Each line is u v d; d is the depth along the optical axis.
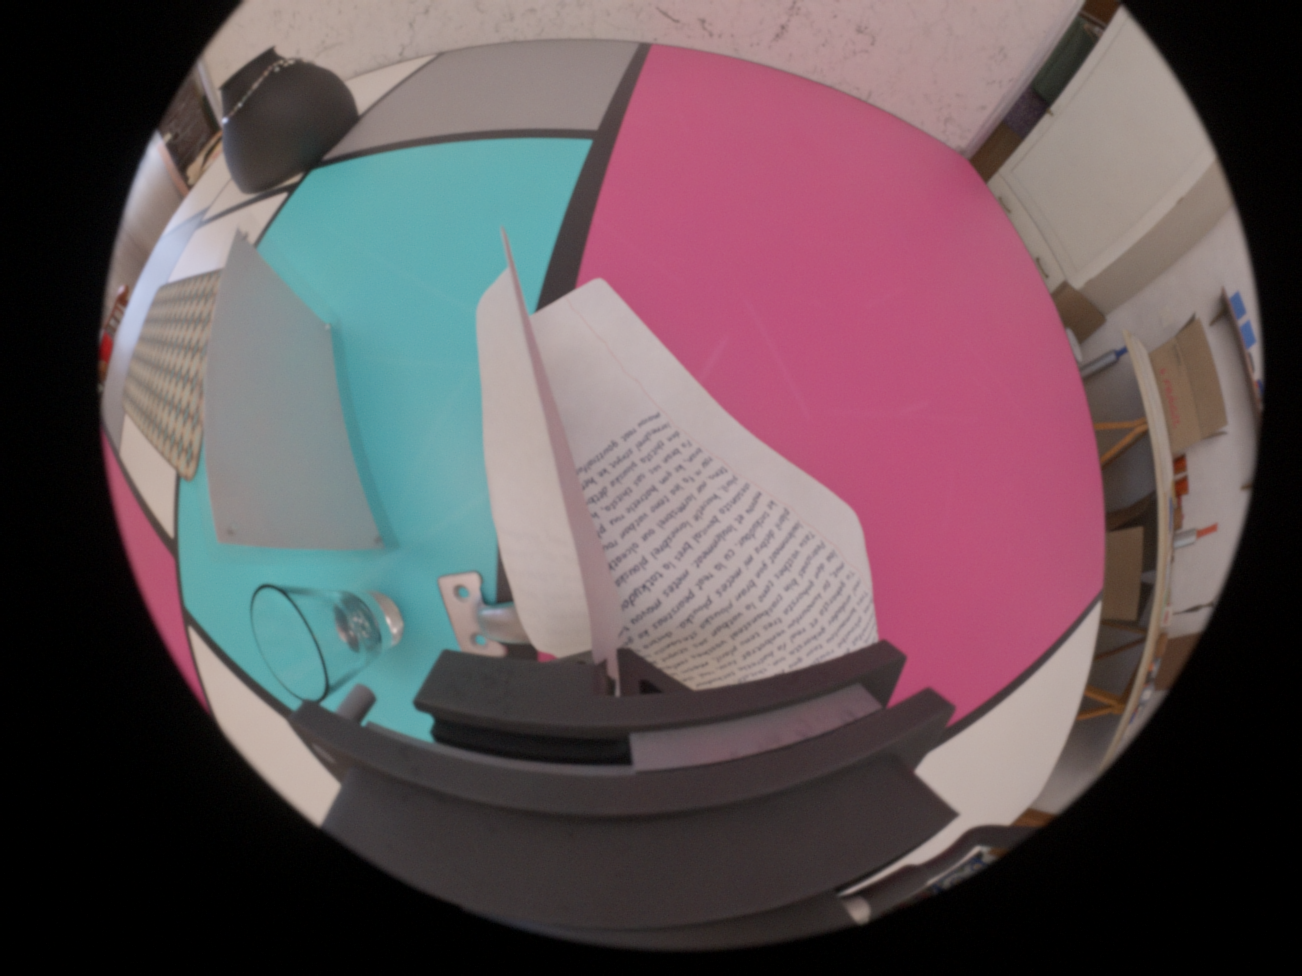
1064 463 0.233
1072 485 0.226
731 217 0.246
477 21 0.317
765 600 0.120
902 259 0.273
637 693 0.065
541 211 0.218
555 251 0.207
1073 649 0.145
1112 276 0.644
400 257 0.186
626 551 0.123
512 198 0.220
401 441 0.147
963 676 0.138
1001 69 0.293
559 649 0.097
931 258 0.288
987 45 0.263
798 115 0.358
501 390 0.108
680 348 0.196
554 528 0.103
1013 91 0.314
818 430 0.192
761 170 0.281
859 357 0.218
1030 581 0.175
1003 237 0.383
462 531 0.139
